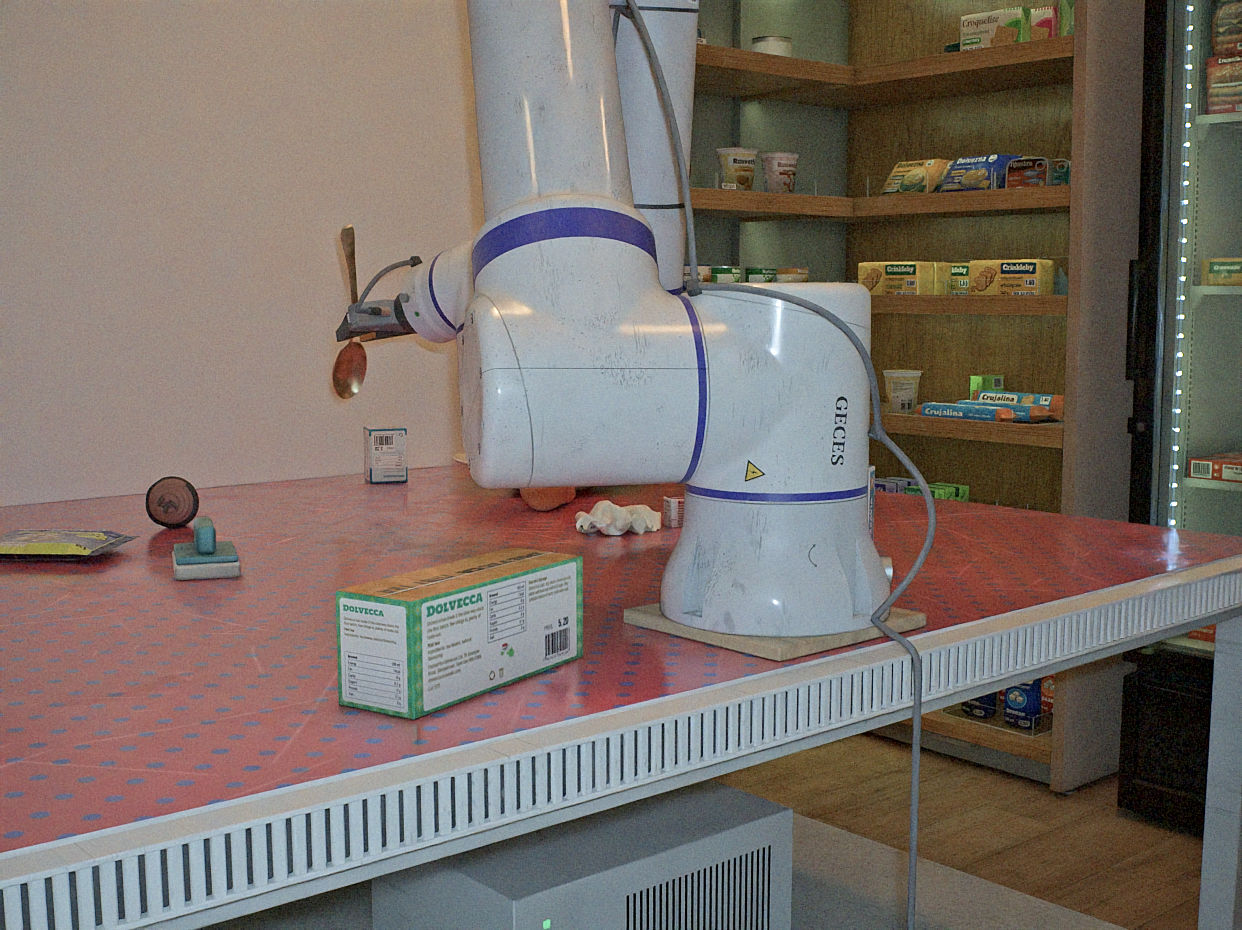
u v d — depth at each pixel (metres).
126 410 2.095
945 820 2.930
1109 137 2.951
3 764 0.887
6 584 1.448
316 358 2.290
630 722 0.993
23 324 1.987
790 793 3.097
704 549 1.217
